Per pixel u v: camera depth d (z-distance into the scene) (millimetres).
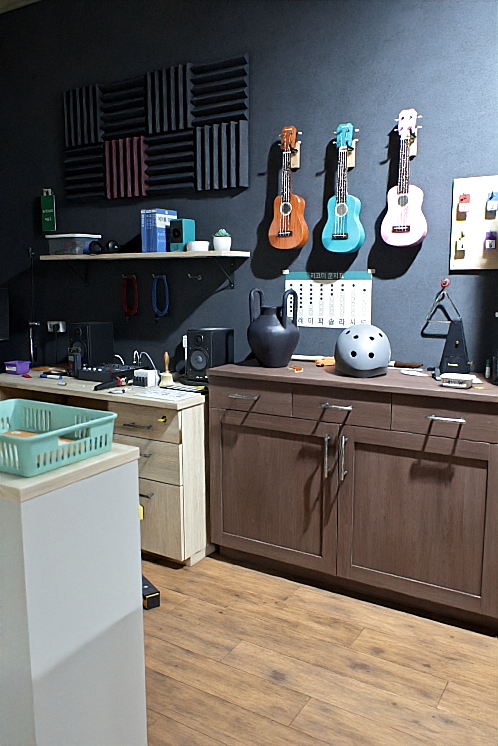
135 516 1307
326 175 2749
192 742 1697
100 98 3324
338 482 2398
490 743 1688
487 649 2110
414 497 2254
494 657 2066
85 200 3489
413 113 2460
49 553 1115
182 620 2296
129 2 3177
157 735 1723
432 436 2182
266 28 2805
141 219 3062
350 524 2394
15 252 3879
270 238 2832
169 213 3092
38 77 3578
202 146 3038
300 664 2033
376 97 2589
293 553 2548
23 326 3932
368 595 2468
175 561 2762
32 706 1112
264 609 2368
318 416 2405
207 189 3037
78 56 3401
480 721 1771
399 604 2400
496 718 1783
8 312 3753
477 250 2447
